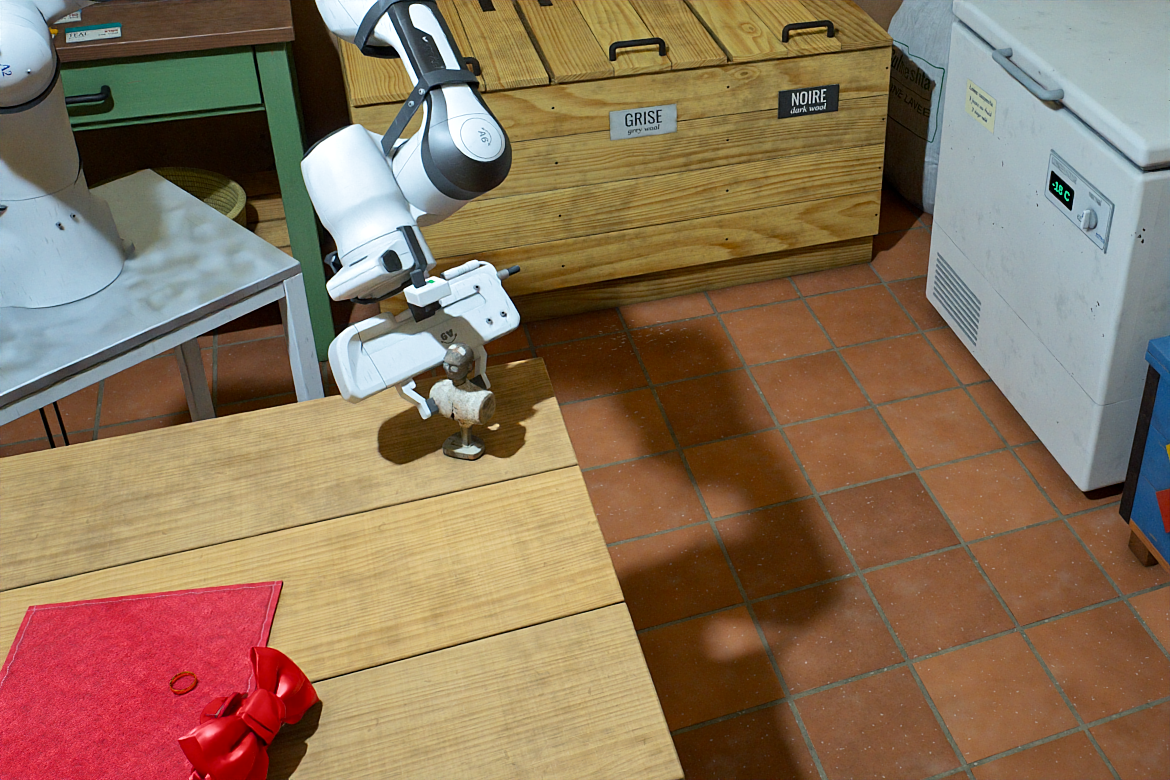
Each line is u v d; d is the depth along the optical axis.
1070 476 2.630
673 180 2.992
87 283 1.606
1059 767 2.094
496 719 1.153
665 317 3.109
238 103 2.545
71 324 1.557
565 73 2.756
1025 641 2.315
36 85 1.429
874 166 3.195
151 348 1.572
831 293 3.242
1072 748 2.126
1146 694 2.230
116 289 1.624
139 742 1.108
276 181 3.125
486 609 1.260
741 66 2.919
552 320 3.074
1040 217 2.588
